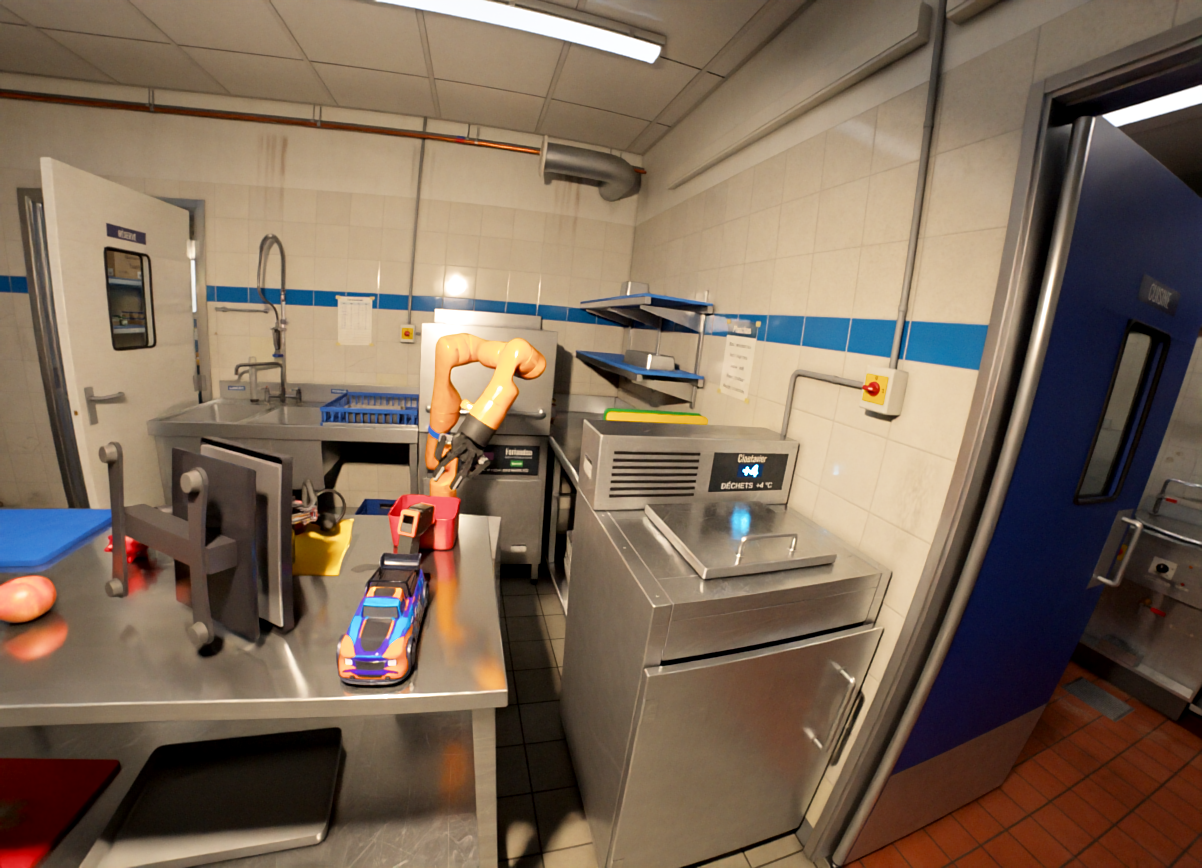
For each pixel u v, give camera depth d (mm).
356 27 1505
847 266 1156
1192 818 1175
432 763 1109
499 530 1635
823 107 1203
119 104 1797
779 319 1462
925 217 910
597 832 1064
